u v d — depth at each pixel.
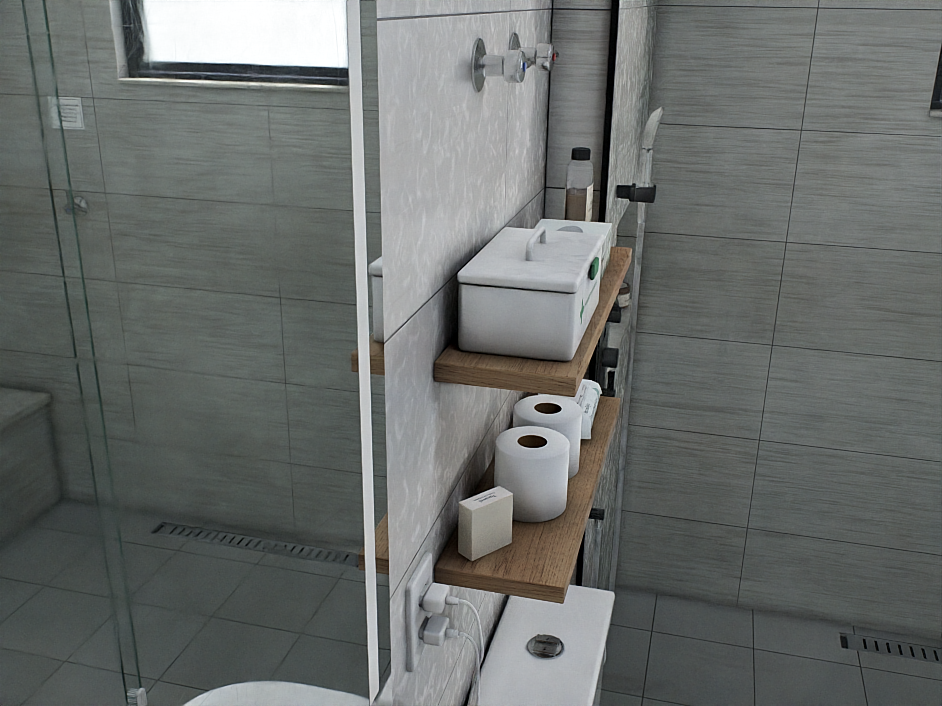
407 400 1.020
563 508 1.326
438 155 1.037
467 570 1.193
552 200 1.692
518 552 1.234
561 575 1.186
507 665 1.535
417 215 0.987
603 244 1.401
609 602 1.699
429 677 1.243
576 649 1.575
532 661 1.545
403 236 0.949
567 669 1.528
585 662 1.545
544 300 1.081
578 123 1.634
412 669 1.129
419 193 0.985
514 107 1.382
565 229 1.463
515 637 1.602
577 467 1.434
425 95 0.971
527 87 1.456
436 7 0.976
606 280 1.424
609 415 1.640
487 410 1.418
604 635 1.614
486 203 1.276
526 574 1.187
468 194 1.179
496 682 1.497
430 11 0.958
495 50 1.236
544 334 1.095
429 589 1.133
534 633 1.613
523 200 1.517
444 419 1.180
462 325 1.119
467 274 1.093
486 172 1.258
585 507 1.344
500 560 1.216
